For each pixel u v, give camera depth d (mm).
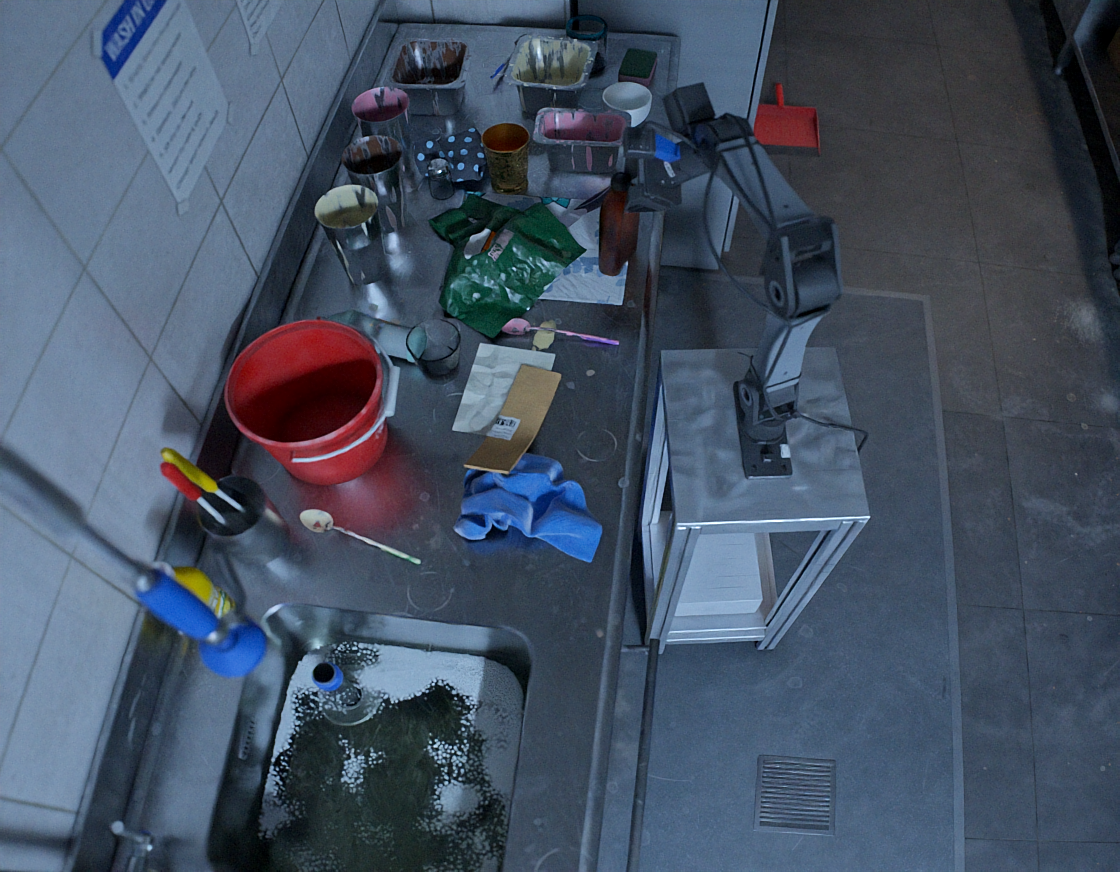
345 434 1240
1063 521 2328
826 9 3453
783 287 1126
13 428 888
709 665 2142
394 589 1307
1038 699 2088
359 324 1466
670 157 1293
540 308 1561
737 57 2029
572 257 1616
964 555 2281
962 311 2678
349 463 1339
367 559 1330
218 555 729
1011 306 2691
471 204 1681
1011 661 2138
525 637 1273
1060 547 2290
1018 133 3096
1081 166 3019
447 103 1774
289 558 1330
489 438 1409
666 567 1580
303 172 1592
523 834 1137
